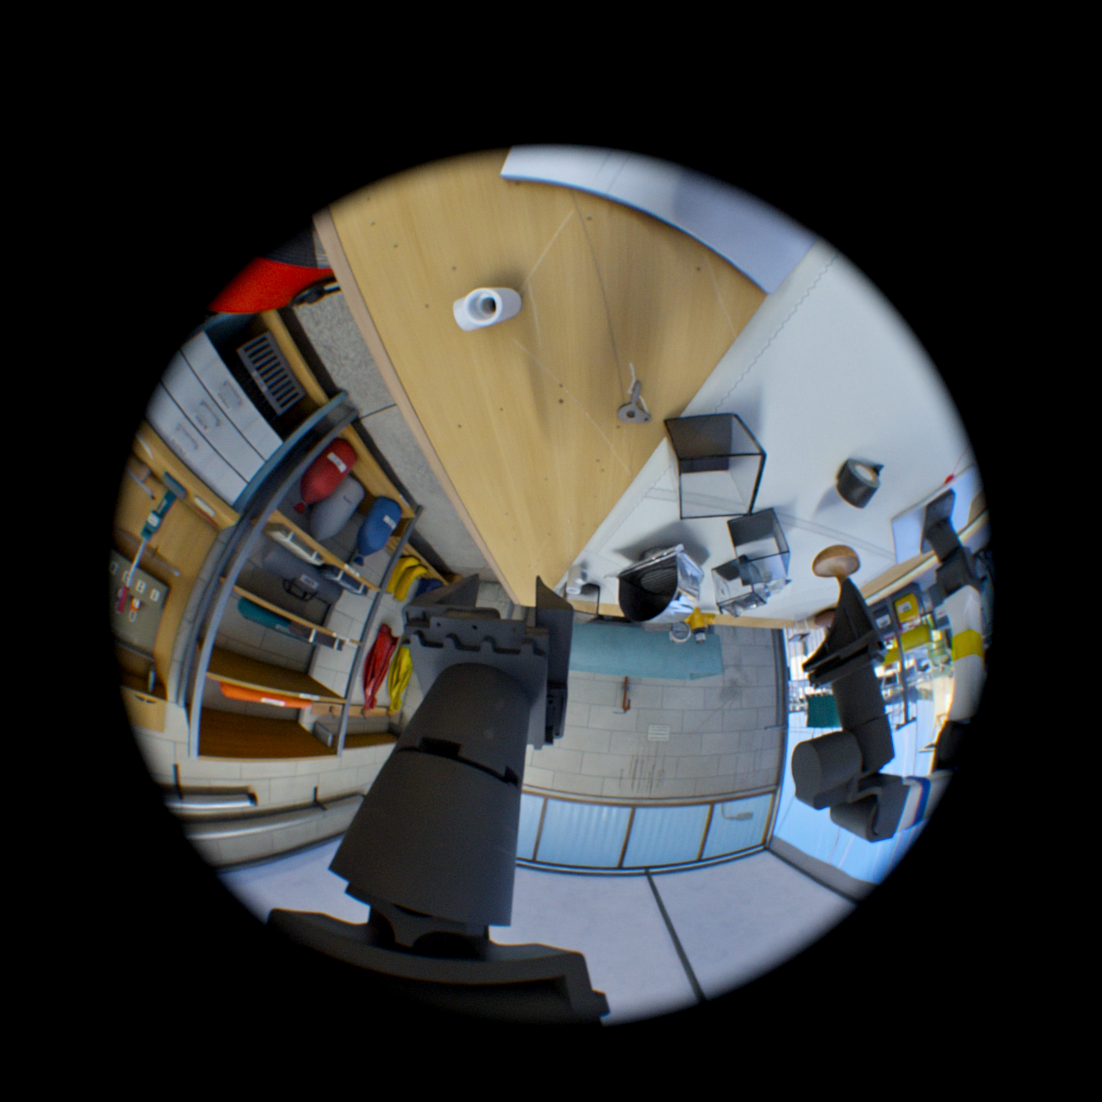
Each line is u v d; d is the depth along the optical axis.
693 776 1.582
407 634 0.117
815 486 0.185
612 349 0.142
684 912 0.589
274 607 0.617
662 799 1.524
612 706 1.993
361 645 1.147
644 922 0.586
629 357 0.146
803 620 0.536
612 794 1.627
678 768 1.645
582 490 0.310
